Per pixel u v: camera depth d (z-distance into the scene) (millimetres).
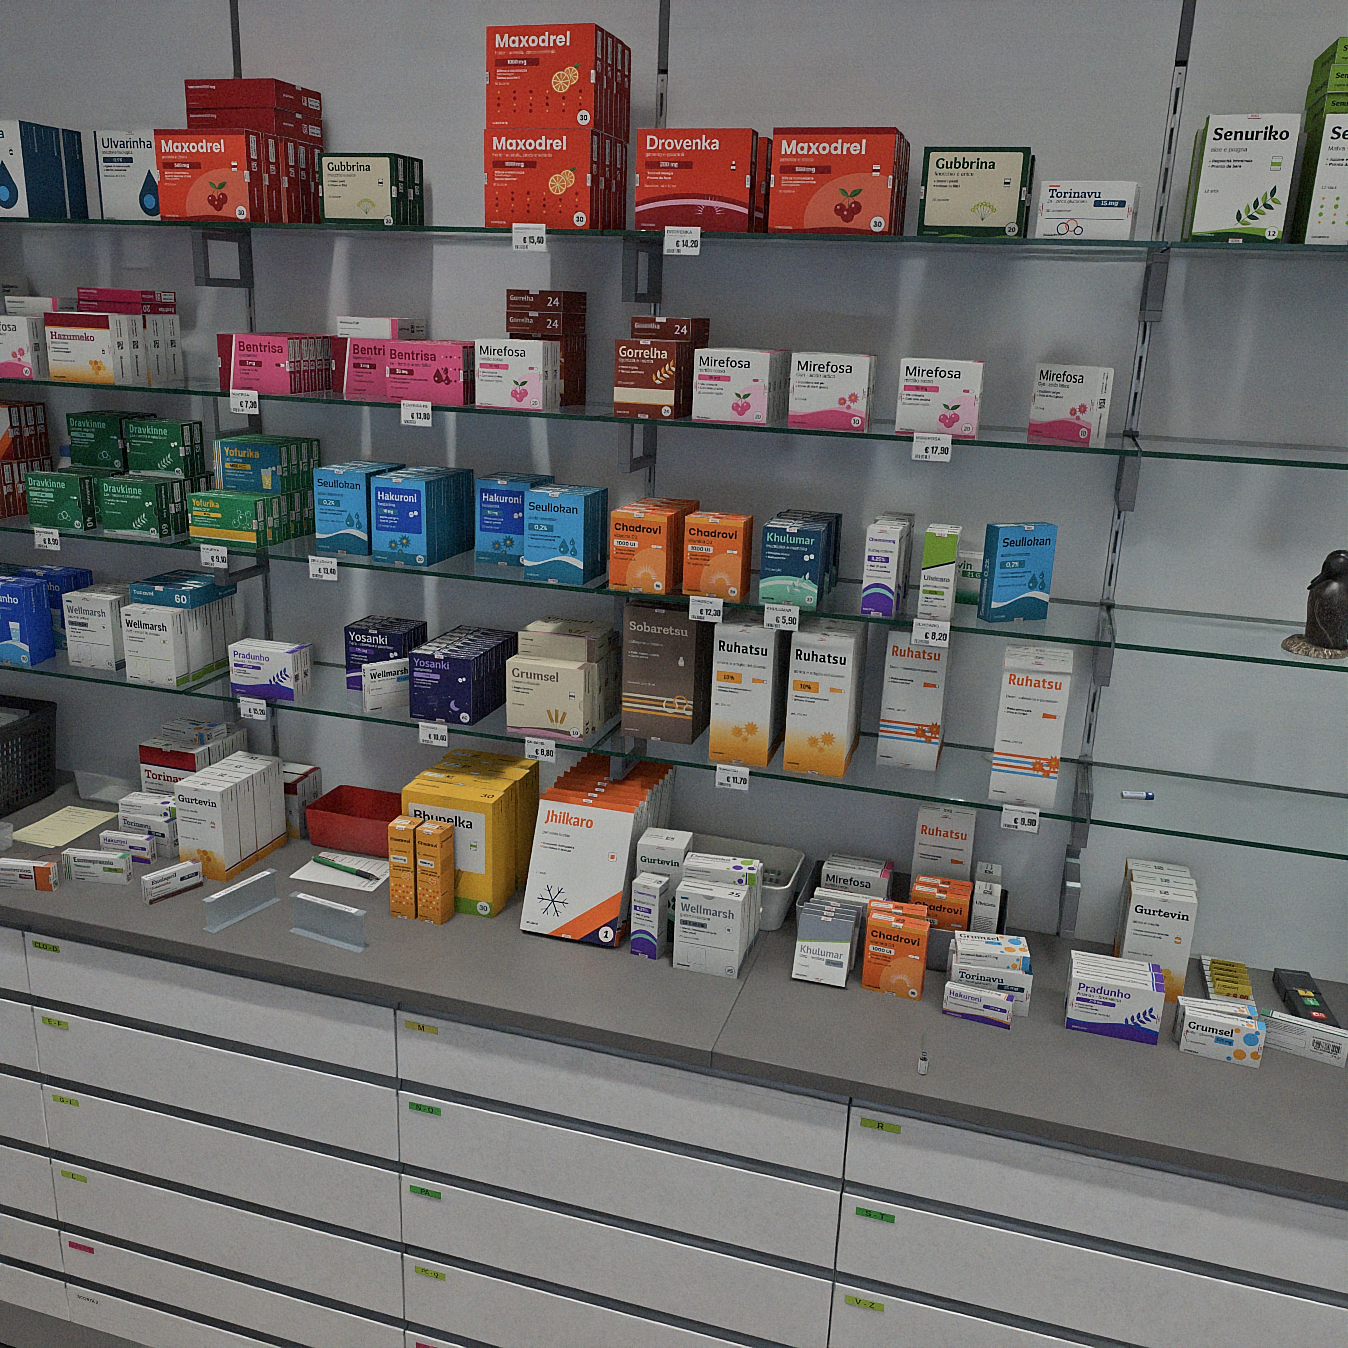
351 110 1888
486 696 1893
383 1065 1737
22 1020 1925
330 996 1733
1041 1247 1508
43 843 2071
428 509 1794
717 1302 1673
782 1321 1650
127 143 1889
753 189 1565
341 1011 1734
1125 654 1761
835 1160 1562
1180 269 1616
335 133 1905
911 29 1636
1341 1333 1424
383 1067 1738
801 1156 1575
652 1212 1666
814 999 1690
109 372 1872
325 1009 1741
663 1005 1661
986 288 1691
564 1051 1640
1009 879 1897
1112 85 1585
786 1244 1616
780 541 1645
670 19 1720
